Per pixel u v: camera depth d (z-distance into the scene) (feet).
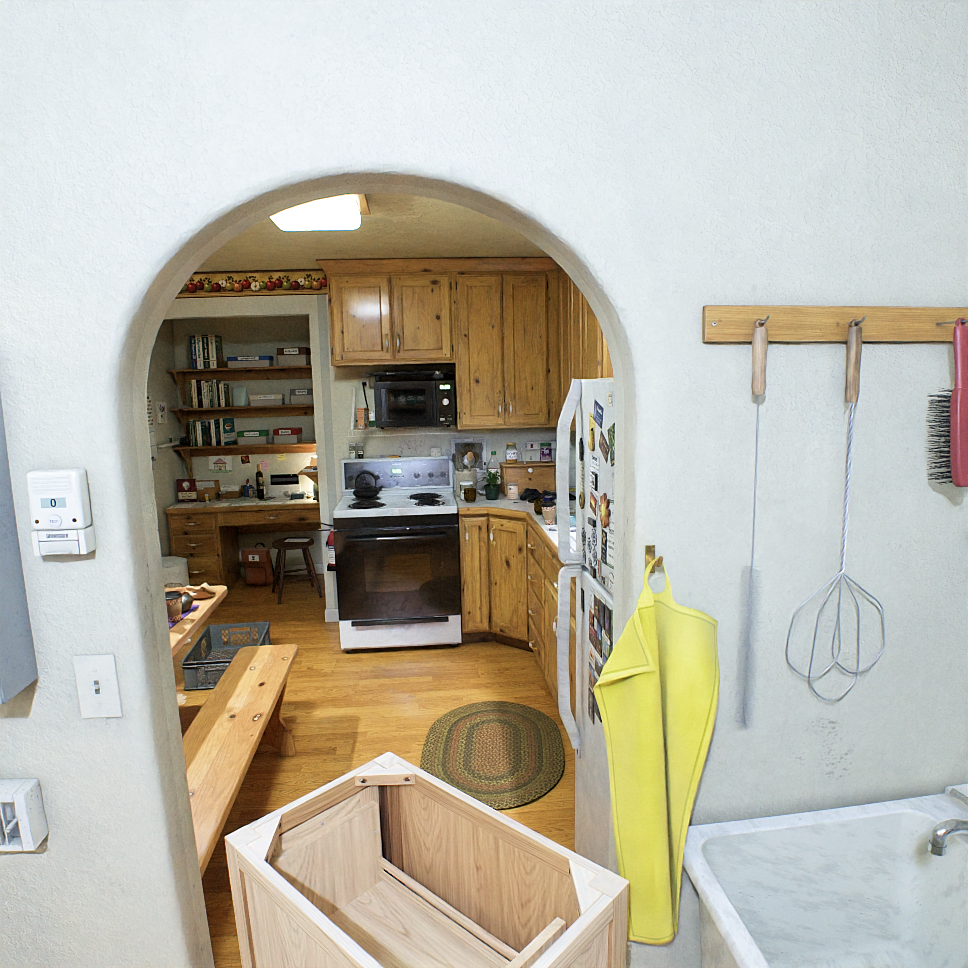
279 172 3.310
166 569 15.366
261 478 18.285
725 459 3.754
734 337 3.598
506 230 11.148
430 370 14.993
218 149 3.265
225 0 3.160
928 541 3.957
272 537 19.310
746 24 3.409
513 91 3.356
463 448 15.199
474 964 4.019
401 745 10.199
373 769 4.659
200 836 5.948
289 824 4.211
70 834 3.724
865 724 4.106
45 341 3.320
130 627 3.585
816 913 4.044
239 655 10.085
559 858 3.766
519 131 3.389
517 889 4.056
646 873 3.788
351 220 8.479
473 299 13.821
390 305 13.677
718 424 3.720
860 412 3.791
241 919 3.953
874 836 4.023
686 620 3.632
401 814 4.797
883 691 4.083
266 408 18.696
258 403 17.972
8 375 3.326
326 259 13.293
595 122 3.416
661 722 3.736
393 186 3.637
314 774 9.449
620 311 3.596
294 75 3.246
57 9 3.088
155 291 3.472
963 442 3.518
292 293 14.465
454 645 14.013
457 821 4.367
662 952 4.223
